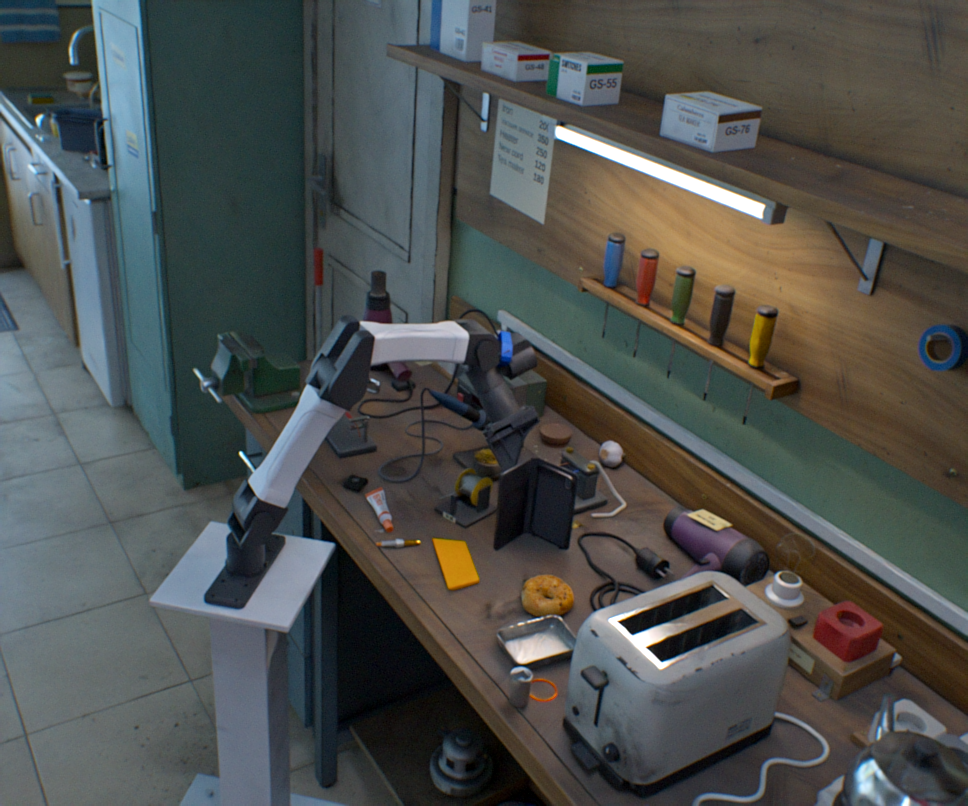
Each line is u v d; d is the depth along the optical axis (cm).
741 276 168.6
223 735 185.2
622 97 178.9
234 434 345.6
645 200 185.0
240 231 315.6
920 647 152.2
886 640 157.4
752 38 157.1
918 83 135.0
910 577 153.2
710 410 184.5
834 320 154.2
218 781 236.0
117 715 253.7
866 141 143.5
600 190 195.3
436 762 218.6
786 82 153.2
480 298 245.2
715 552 170.2
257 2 288.9
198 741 248.0
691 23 167.2
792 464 170.2
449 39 205.2
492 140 223.5
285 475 165.8
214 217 309.2
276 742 188.5
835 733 142.9
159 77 283.5
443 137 237.8
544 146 207.7
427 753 226.3
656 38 174.7
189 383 328.5
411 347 166.9
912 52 134.9
